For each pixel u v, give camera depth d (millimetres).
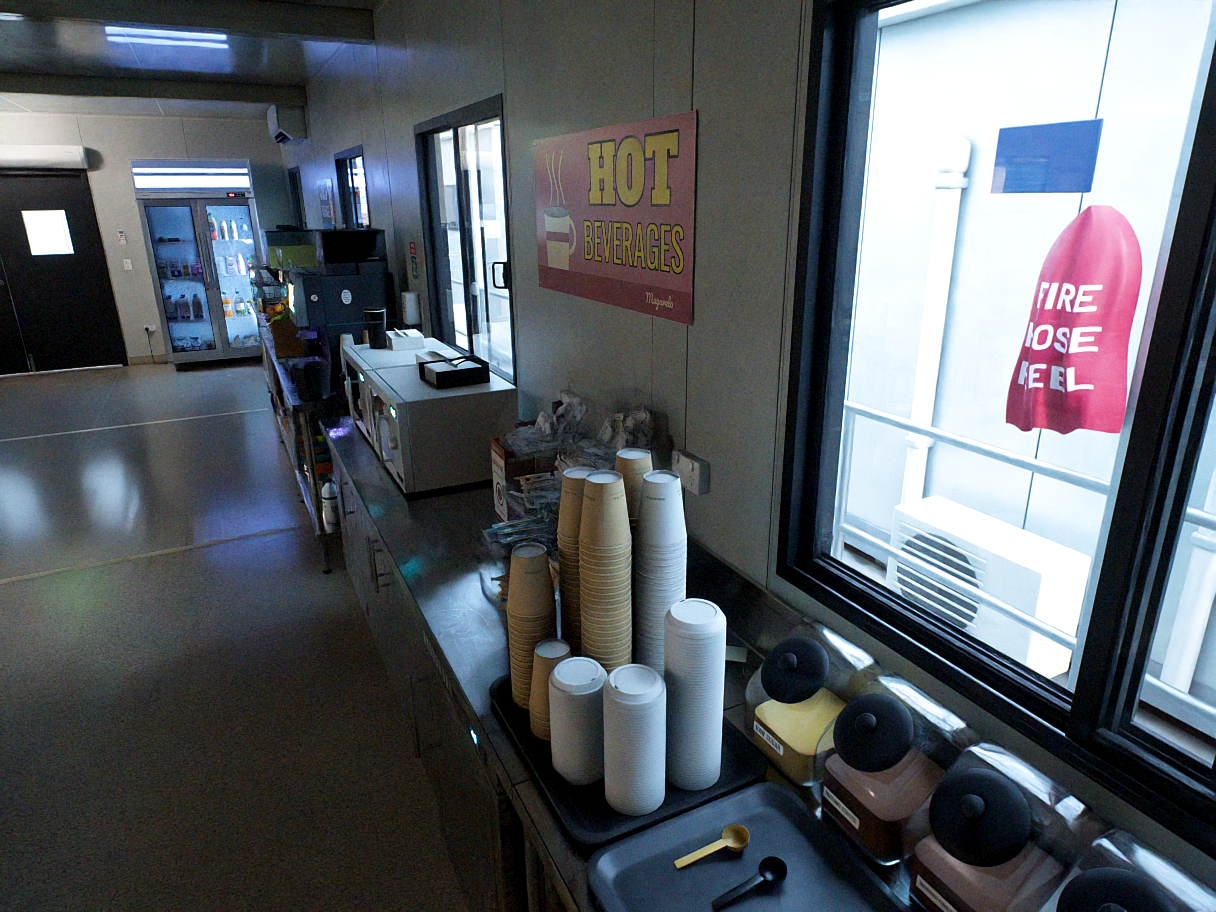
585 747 1216
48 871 2179
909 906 1023
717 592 1699
